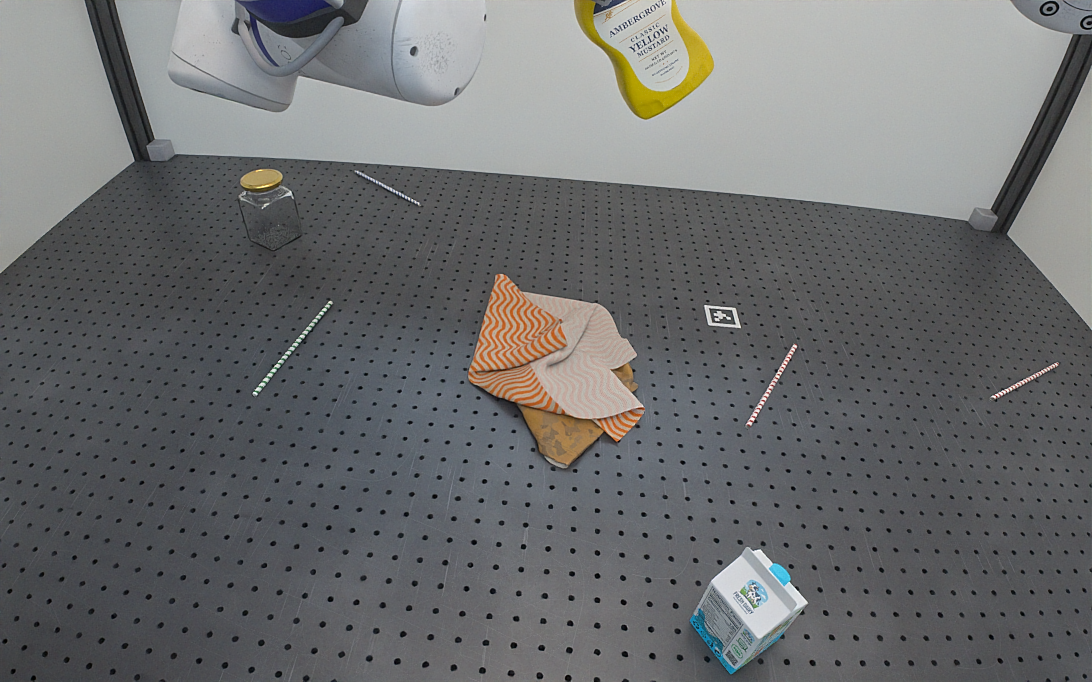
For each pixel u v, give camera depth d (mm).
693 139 1159
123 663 481
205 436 680
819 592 579
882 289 996
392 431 704
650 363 821
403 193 1145
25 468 621
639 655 527
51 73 942
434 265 968
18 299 844
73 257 934
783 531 632
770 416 759
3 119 854
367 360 793
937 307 968
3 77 836
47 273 897
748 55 1046
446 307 888
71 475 622
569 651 536
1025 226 1138
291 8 306
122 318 826
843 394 797
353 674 498
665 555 604
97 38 1033
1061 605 567
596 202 1162
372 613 541
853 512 654
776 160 1174
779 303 946
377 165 1230
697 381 800
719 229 1112
